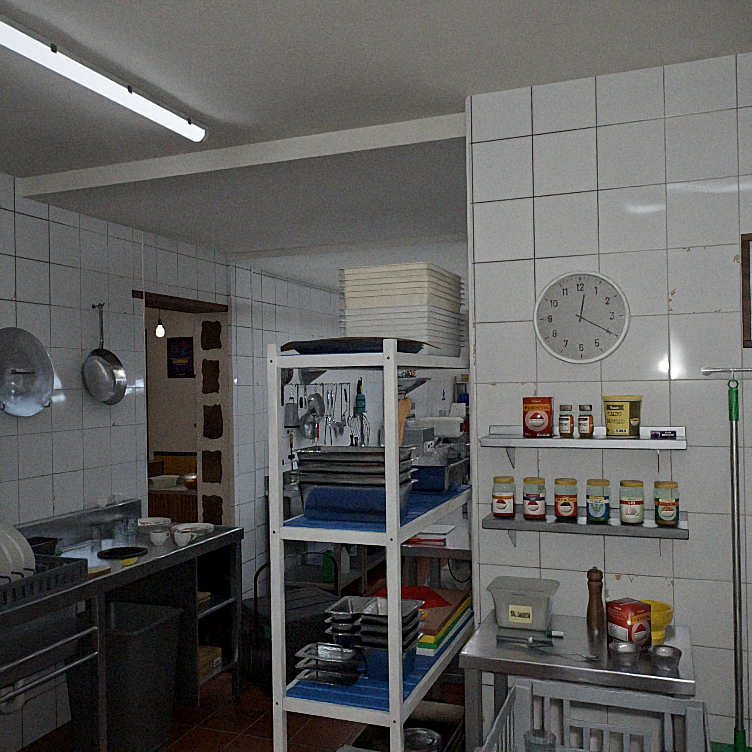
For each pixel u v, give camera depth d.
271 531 1.995
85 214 3.833
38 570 2.963
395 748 1.871
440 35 2.097
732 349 2.258
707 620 2.284
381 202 3.685
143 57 2.205
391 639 1.874
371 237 4.574
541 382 2.462
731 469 2.200
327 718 3.661
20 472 3.427
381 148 2.831
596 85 2.398
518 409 2.489
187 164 3.128
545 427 2.336
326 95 2.521
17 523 3.406
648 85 2.342
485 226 2.527
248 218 3.990
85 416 3.817
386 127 2.811
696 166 2.293
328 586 5.340
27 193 3.440
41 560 2.902
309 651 2.136
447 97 2.557
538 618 2.265
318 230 4.336
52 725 3.578
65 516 3.602
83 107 2.592
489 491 2.524
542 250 2.460
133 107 2.445
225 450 5.082
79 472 3.771
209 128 2.826
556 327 2.417
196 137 2.760
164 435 8.585
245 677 4.152
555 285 2.417
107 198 3.514
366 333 2.354
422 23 2.024
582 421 2.317
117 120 2.724
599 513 2.279
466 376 10.450
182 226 4.163
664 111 2.325
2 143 2.958
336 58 2.234
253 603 4.166
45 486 3.563
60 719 3.625
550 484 2.452
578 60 2.277
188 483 5.302
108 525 3.861
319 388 6.410
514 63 2.291
